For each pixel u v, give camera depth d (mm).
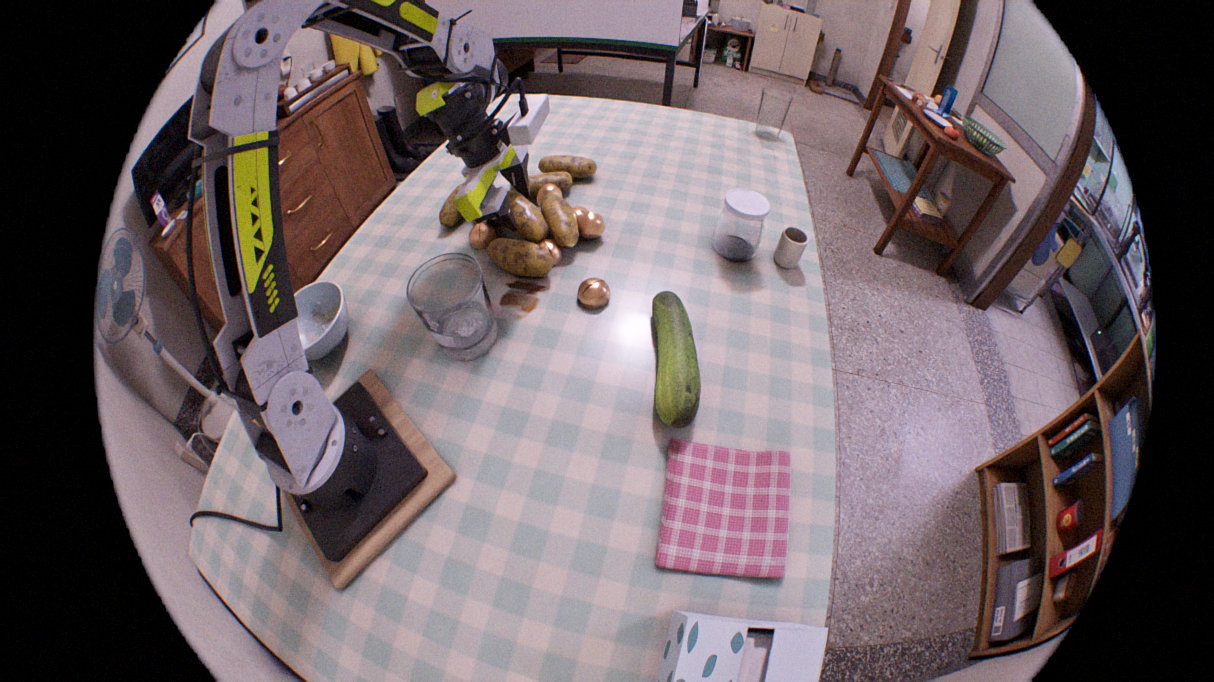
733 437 383
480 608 279
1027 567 662
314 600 253
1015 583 648
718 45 3457
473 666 247
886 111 3229
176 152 599
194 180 132
